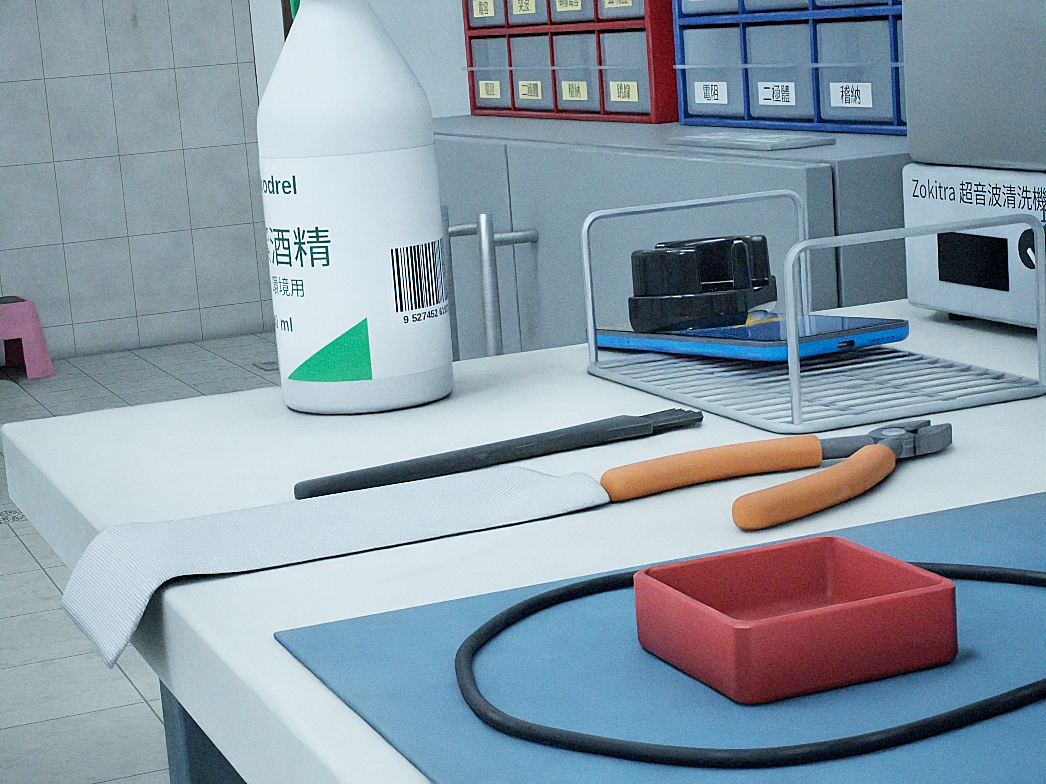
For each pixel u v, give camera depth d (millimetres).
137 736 2901
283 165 874
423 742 474
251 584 628
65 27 6345
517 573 618
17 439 893
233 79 6560
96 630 652
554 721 481
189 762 903
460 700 501
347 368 881
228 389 5675
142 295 6547
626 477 693
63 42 6349
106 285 6501
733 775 439
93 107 6409
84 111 6401
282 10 2116
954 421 784
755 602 541
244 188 6622
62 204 6415
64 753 2854
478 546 653
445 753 466
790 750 442
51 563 3910
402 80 879
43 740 2914
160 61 6467
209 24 6508
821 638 483
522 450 772
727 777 439
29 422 929
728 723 471
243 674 545
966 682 486
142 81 6454
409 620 571
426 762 461
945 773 432
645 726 473
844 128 1346
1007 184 936
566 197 1444
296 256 879
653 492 702
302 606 600
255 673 541
